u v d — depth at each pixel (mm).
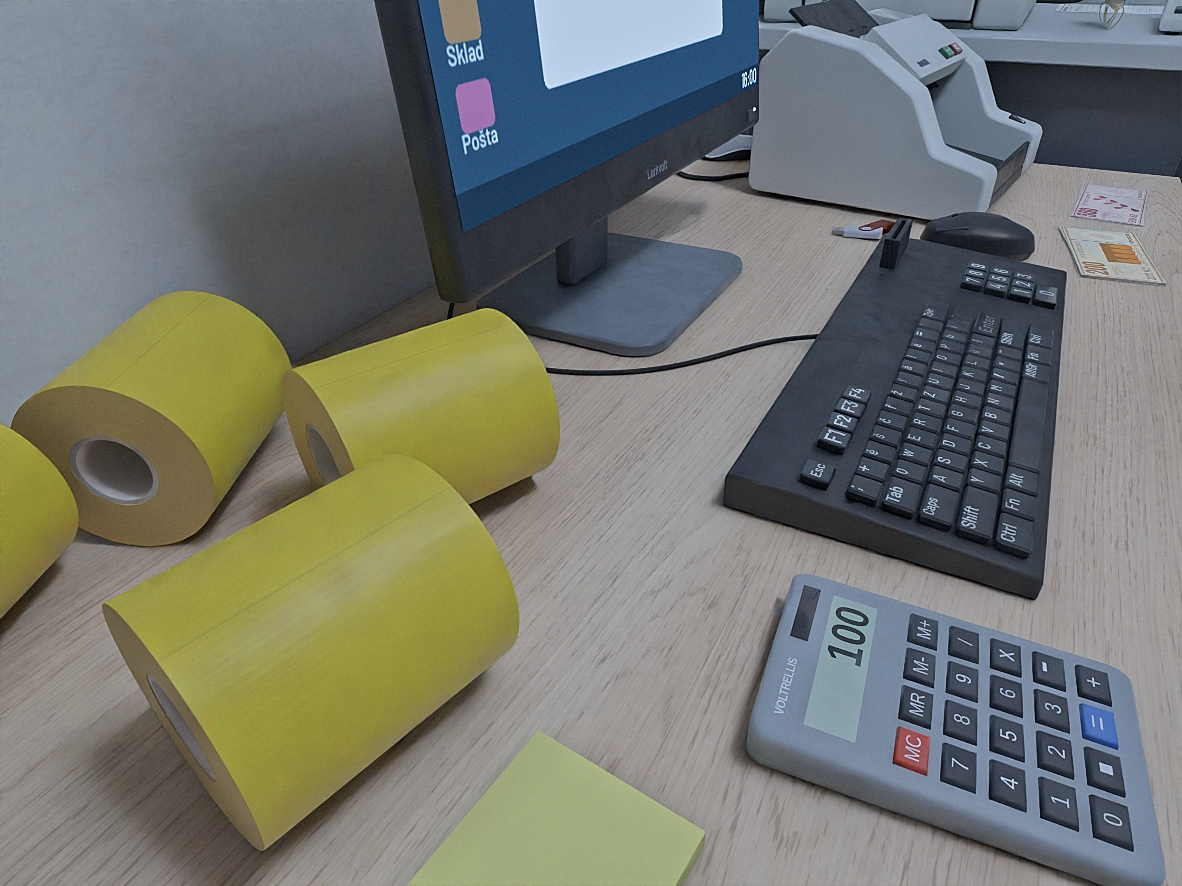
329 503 291
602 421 527
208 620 245
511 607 306
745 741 319
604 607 383
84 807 300
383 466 313
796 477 431
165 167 481
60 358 454
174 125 479
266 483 473
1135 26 1101
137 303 487
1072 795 281
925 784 285
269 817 245
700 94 684
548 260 748
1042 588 390
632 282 699
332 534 277
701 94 686
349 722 259
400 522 287
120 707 338
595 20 514
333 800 300
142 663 261
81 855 284
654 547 420
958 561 391
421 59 383
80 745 322
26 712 336
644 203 935
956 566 393
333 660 255
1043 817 275
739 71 757
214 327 441
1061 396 545
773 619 375
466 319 426
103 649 365
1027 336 584
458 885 263
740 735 322
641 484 467
